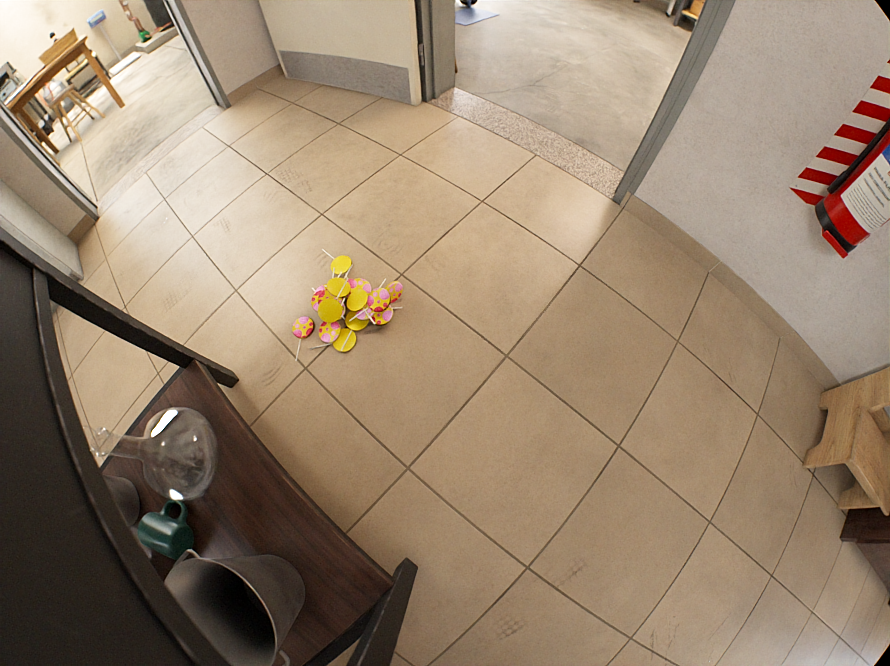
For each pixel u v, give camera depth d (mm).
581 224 1092
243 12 1141
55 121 2167
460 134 1281
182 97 1658
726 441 800
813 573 572
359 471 826
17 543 93
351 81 1391
